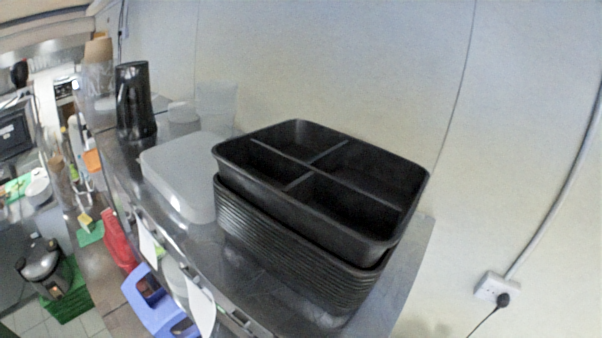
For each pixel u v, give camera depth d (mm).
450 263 523
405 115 492
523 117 335
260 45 646
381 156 364
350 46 507
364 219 271
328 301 251
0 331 357
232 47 710
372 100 525
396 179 357
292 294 300
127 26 1196
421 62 431
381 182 365
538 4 230
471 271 490
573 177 273
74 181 1329
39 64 1753
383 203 251
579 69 218
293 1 539
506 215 406
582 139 251
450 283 536
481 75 366
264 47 641
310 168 295
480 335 504
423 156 496
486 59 348
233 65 732
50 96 2161
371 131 551
